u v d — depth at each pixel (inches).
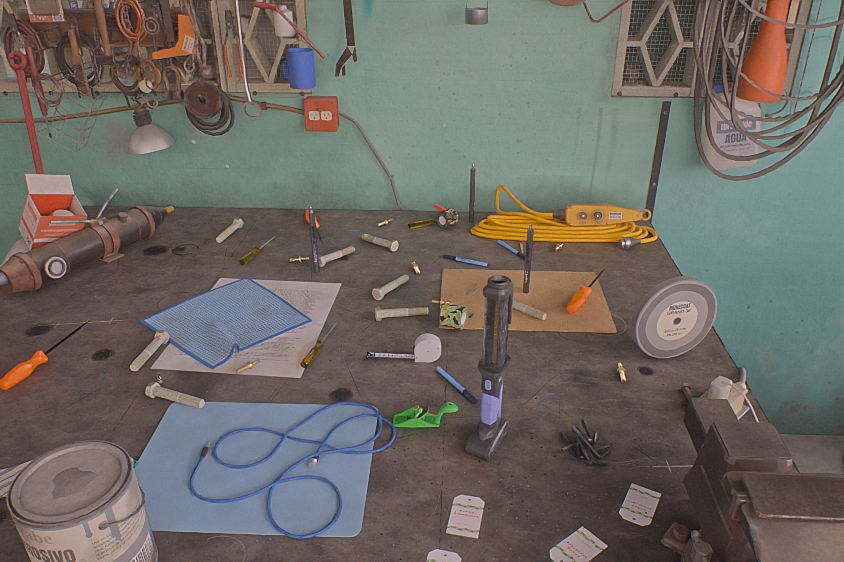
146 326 66.42
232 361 61.12
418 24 82.13
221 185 93.36
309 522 44.75
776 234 92.26
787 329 99.12
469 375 59.21
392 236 84.86
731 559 38.23
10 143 92.09
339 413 54.61
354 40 81.11
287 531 44.08
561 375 59.15
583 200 91.53
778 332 99.44
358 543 43.33
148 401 56.10
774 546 31.98
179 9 81.35
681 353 61.35
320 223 88.55
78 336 64.84
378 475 48.64
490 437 50.26
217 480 48.10
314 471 48.89
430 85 85.48
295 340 64.12
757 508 33.04
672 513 45.36
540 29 81.62
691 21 84.08
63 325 66.60
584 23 81.02
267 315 67.96
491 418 49.76
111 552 37.53
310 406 55.40
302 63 80.93
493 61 83.69
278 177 92.37
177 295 71.85
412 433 52.60
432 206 93.14
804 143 79.28
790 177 88.42
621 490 47.24
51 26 83.04
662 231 93.00
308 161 91.07
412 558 42.30
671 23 81.74
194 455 50.34
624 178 89.77
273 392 57.18
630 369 59.88
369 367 60.32
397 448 51.12
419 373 59.50
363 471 48.88
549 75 84.10
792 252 93.37
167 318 67.55
